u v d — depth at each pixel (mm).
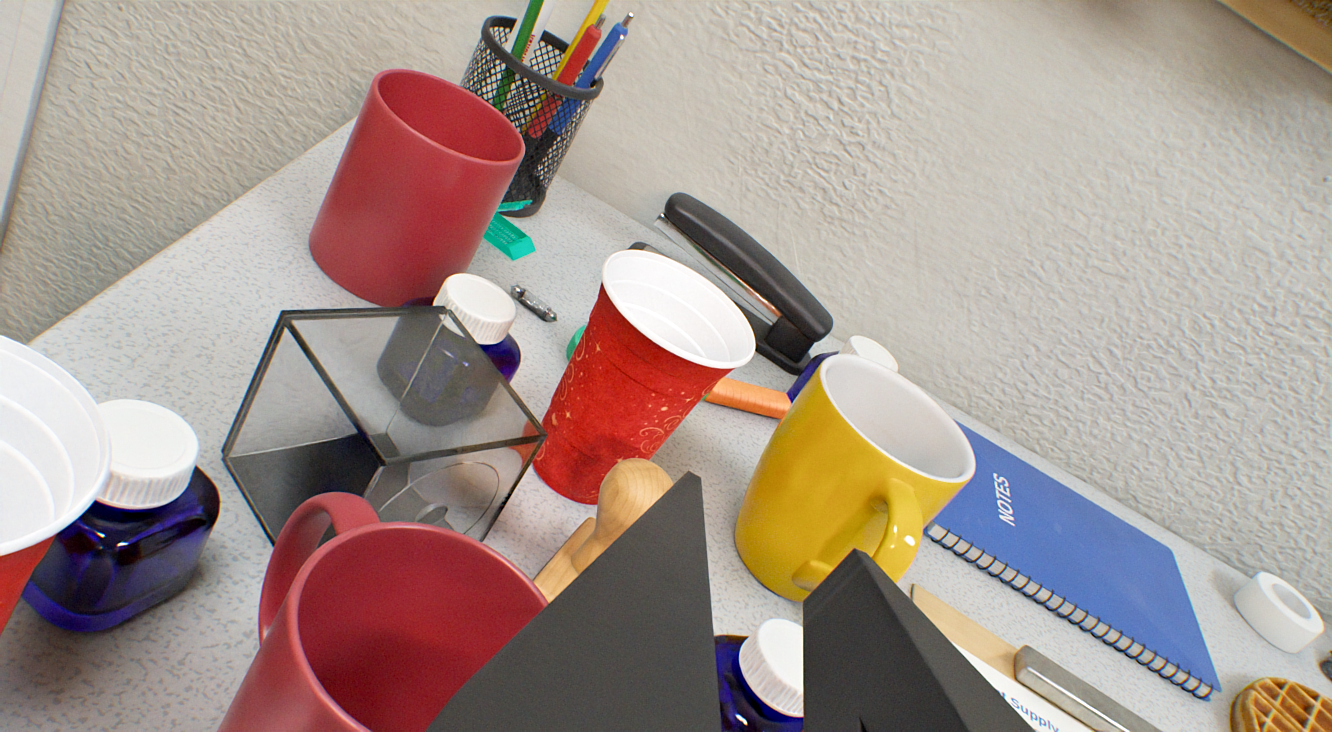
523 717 63
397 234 560
